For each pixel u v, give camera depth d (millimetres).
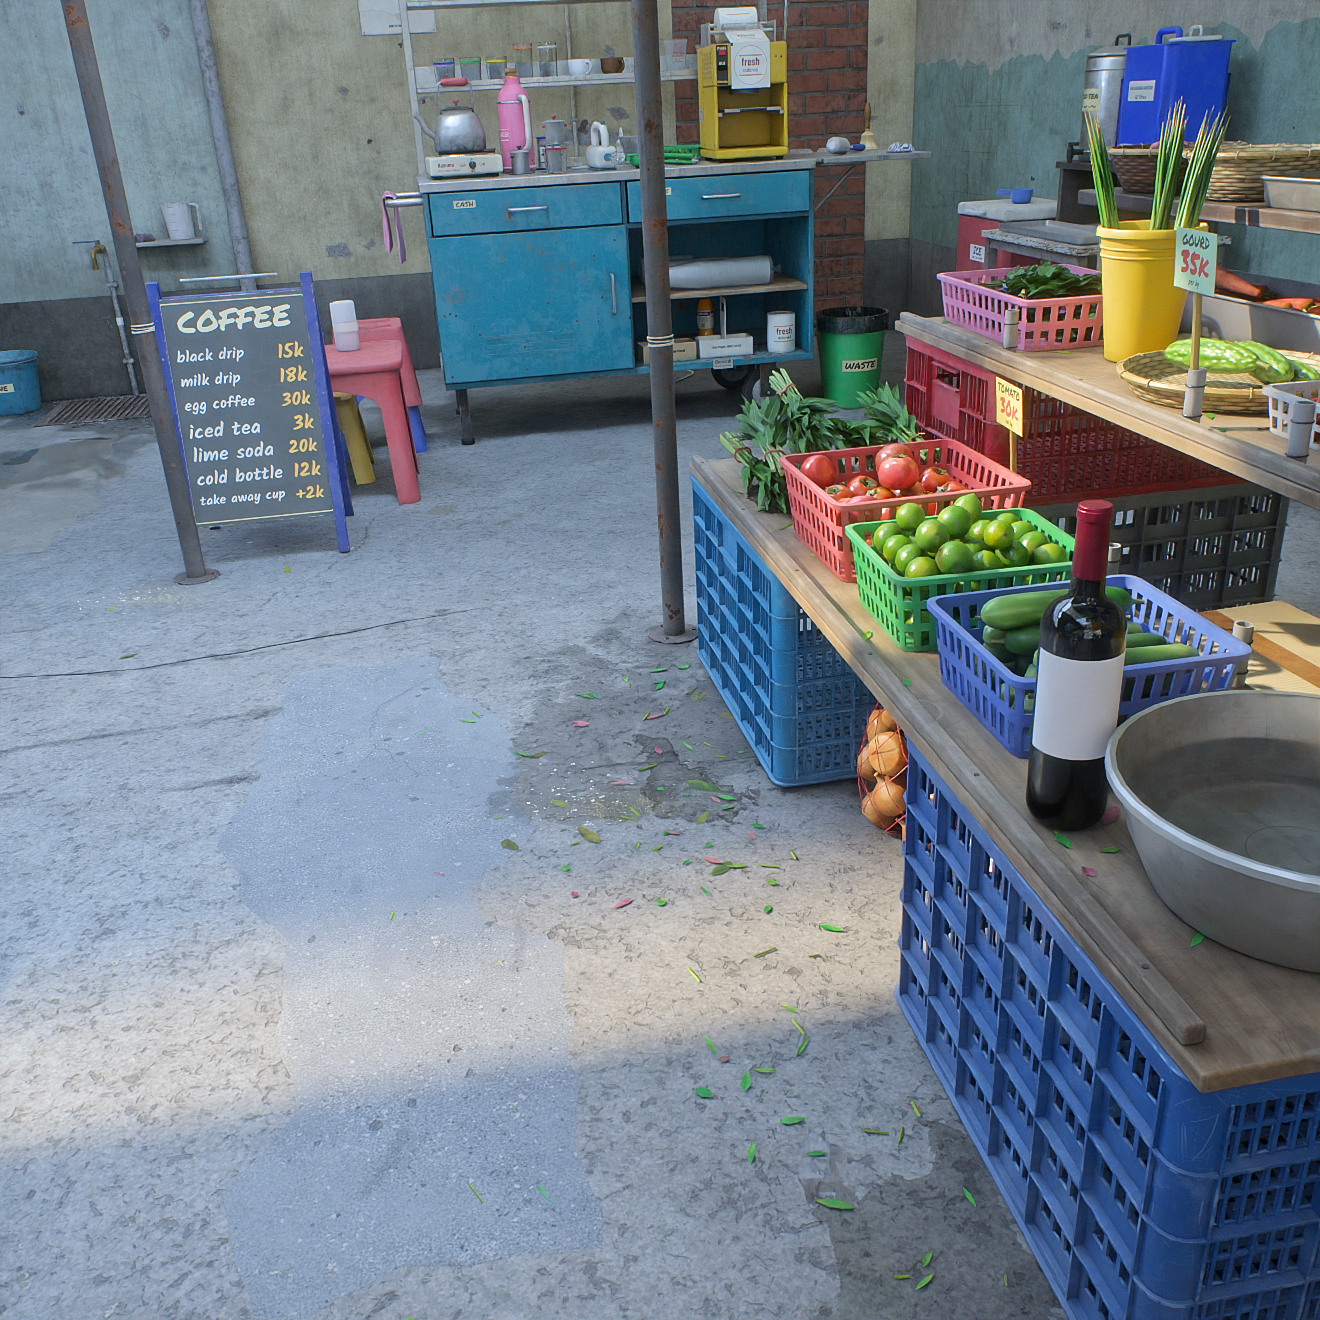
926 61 5421
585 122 5394
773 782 2074
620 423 4521
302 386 3225
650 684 2476
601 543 3290
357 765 2221
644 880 1852
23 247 5182
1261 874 909
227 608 2984
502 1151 1380
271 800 2123
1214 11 3495
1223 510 2439
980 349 2056
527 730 2318
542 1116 1425
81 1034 1597
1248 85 3392
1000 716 1322
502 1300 1209
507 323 4151
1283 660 1831
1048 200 4203
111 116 5052
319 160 5259
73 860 1981
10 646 2829
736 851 1911
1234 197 1984
